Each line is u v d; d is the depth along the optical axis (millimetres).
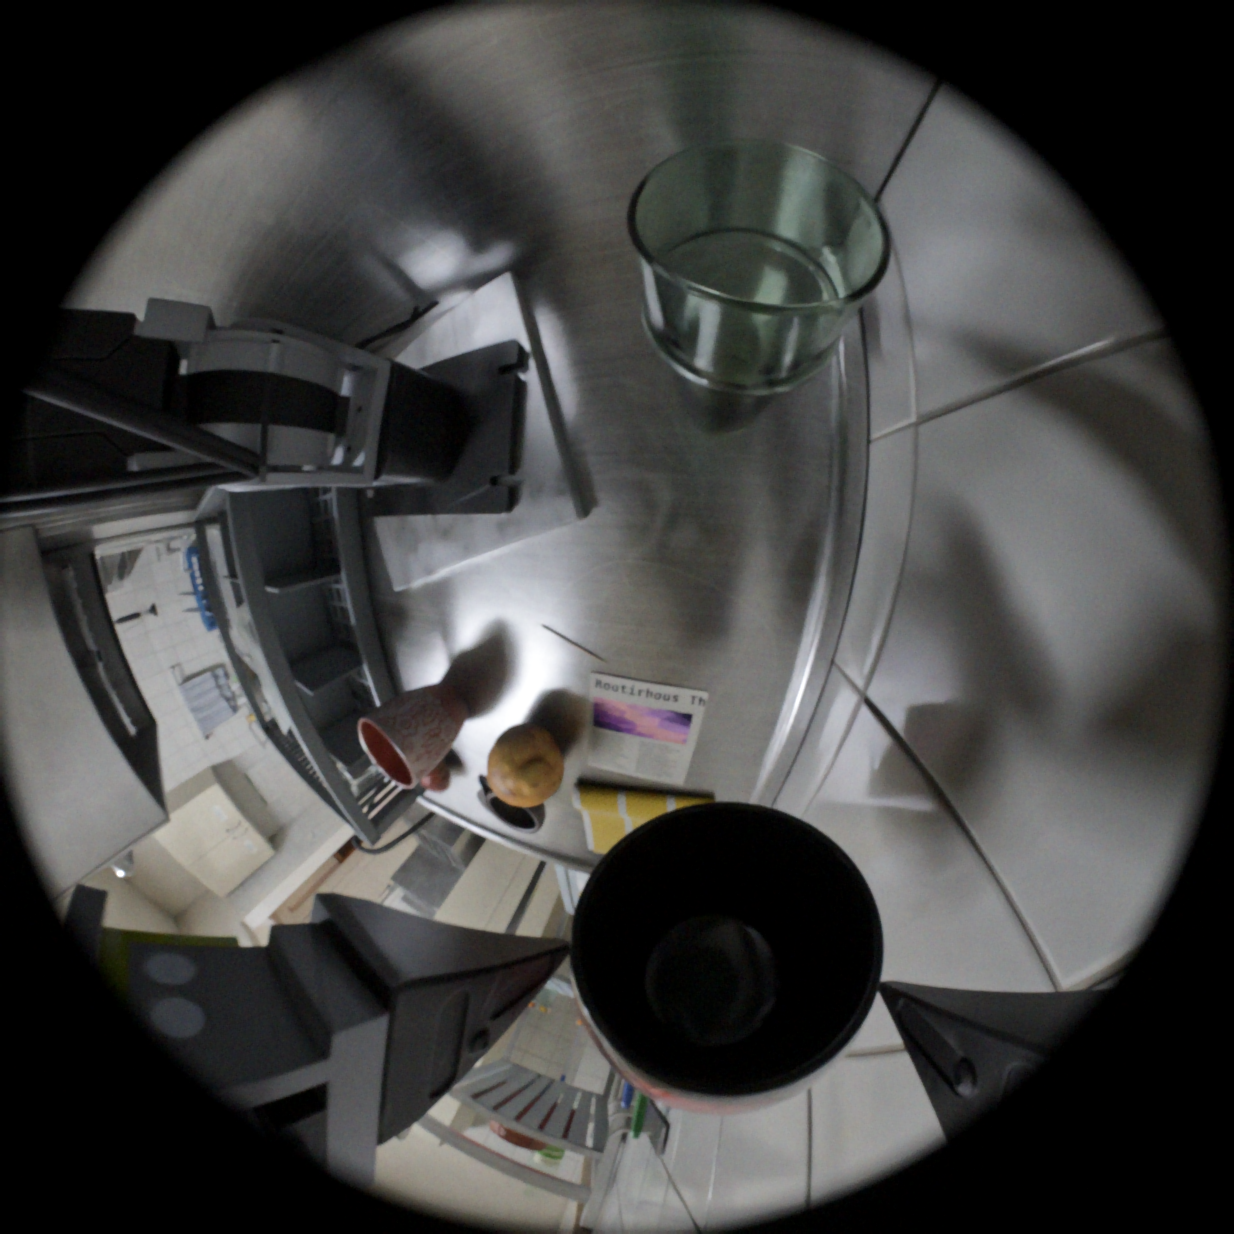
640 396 160
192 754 870
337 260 76
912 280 51
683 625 199
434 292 141
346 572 254
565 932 1338
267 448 64
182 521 283
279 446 71
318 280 84
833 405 128
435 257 106
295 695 200
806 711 181
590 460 182
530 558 216
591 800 260
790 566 167
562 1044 652
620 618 211
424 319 171
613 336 150
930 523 85
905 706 95
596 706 240
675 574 190
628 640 214
